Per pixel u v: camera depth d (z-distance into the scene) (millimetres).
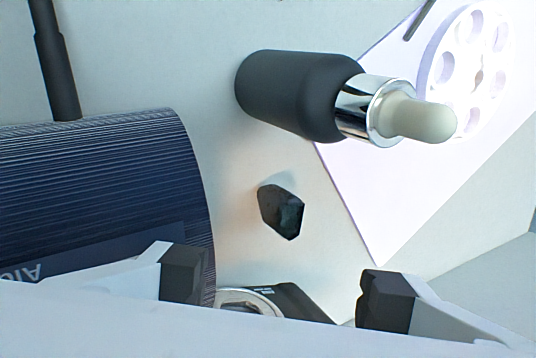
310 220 221
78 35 131
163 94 153
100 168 109
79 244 104
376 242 258
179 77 154
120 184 110
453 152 267
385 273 95
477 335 70
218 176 179
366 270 96
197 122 164
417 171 253
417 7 206
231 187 185
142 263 84
